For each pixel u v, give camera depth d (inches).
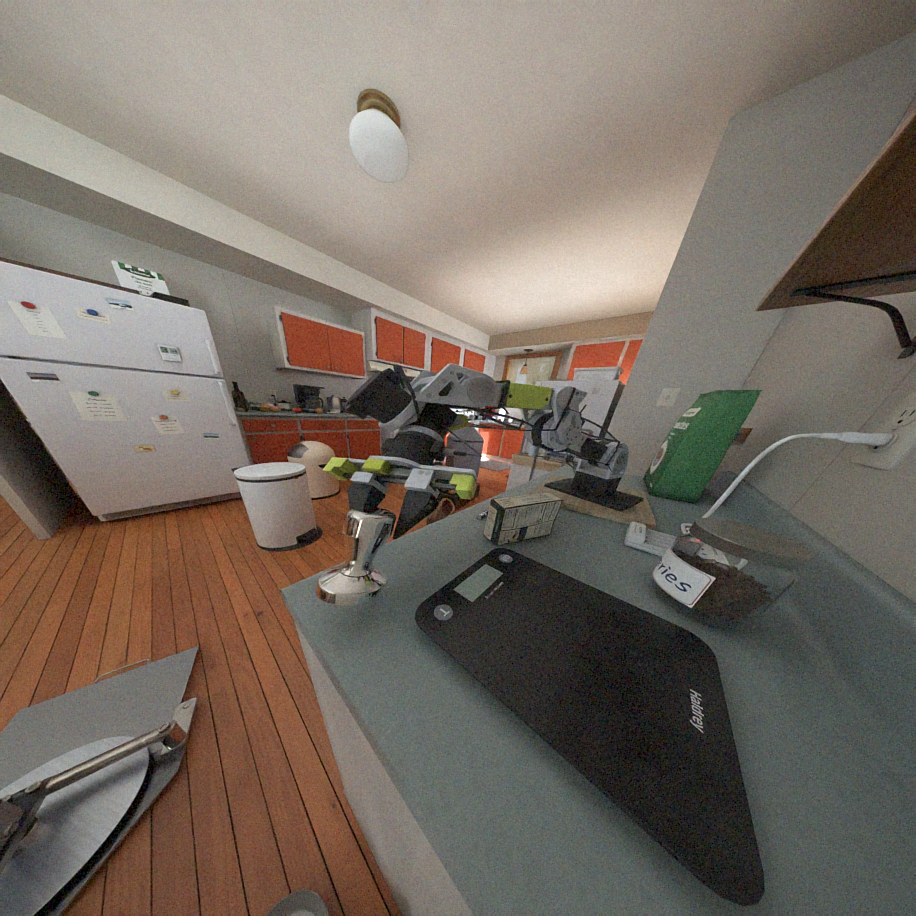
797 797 5.04
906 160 6.72
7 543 48.63
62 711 23.89
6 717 23.76
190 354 56.19
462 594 9.10
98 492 53.62
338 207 57.25
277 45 31.44
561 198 50.84
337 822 19.13
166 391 55.53
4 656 28.93
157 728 21.21
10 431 51.88
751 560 7.97
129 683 26.50
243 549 51.79
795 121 32.57
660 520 18.72
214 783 20.63
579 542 14.63
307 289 83.70
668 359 46.62
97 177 46.77
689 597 9.27
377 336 100.12
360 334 99.29
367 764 7.36
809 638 8.86
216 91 36.70
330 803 20.01
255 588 41.61
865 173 7.23
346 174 48.75
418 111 37.48
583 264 72.39
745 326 39.77
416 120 38.68
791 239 35.07
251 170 49.29
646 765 4.93
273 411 82.79
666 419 49.17
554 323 120.86
